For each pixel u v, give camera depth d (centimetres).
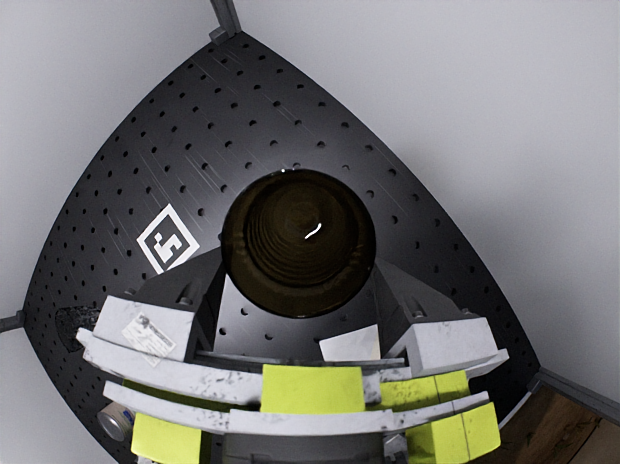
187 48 36.8
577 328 20.1
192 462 6.1
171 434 6.7
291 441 5.3
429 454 5.5
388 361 9.7
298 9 24.2
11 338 29.1
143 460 34.4
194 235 37.8
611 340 12.8
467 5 10.1
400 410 7.5
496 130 18.0
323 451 5.1
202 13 31.3
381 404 7.7
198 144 38.4
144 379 6.2
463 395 7.8
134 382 6.7
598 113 7.0
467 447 5.2
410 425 6.4
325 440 5.4
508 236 26.9
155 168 38.3
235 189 38.1
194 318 8.6
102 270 37.4
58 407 31.7
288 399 6.0
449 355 8.4
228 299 37.3
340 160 38.3
